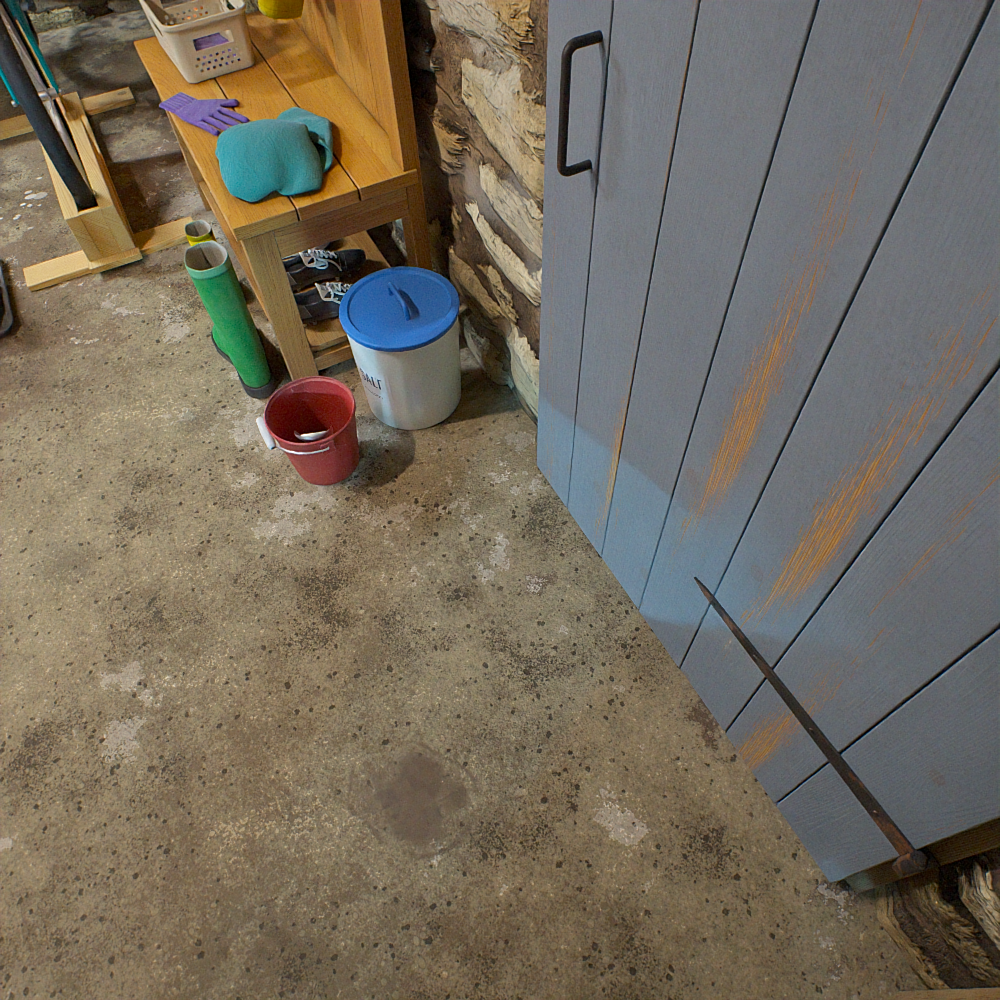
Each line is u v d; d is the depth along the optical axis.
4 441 1.742
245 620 1.461
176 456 1.700
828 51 0.570
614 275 0.997
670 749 1.295
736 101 0.676
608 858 1.201
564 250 1.099
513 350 1.577
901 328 0.614
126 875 1.210
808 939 1.129
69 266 2.070
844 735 0.946
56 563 1.549
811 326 0.706
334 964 1.131
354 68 1.603
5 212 2.256
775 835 1.212
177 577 1.521
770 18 0.606
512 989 1.106
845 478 0.749
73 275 2.063
